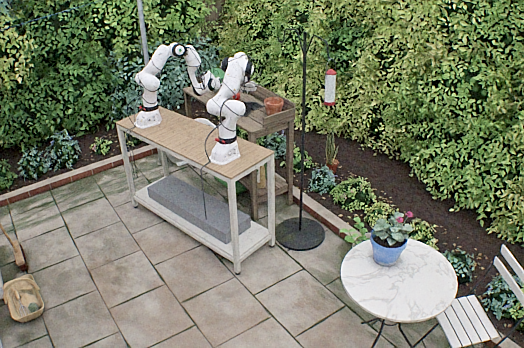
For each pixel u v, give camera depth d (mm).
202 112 5523
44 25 4455
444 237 3358
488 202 3298
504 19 3063
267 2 5402
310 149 4635
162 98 5592
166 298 3017
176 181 3833
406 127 4037
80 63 4891
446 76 3318
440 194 3682
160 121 3492
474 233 3371
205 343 2683
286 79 5026
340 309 2877
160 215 3643
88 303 2972
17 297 2920
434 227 3471
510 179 3235
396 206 3739
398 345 2589
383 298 2042
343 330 2726
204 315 2881
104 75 4947
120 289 3092
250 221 3403
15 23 4321
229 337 2720
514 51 3177
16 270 3245
